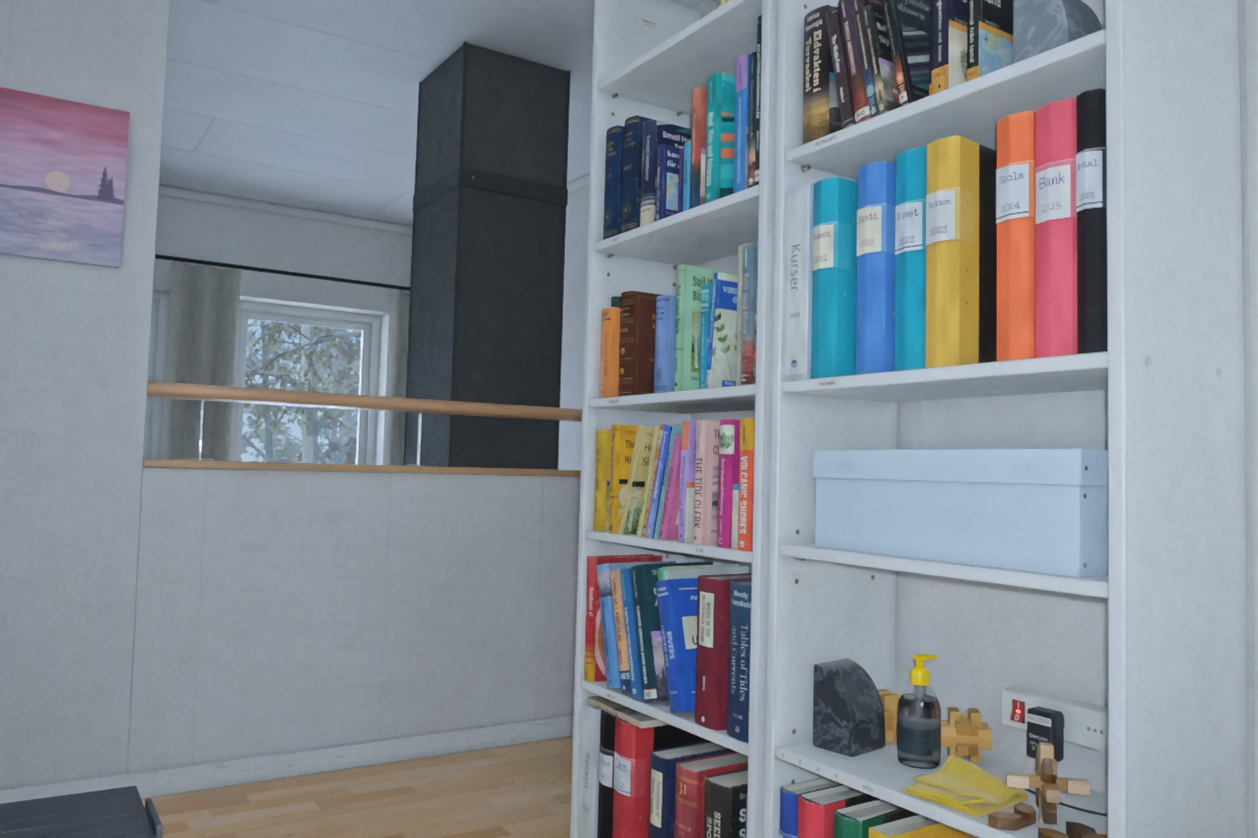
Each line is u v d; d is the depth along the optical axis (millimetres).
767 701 1523
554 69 3783
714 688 1652
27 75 2452
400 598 2946
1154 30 1125
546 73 3763
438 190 3703
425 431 3699
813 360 1496
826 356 1471
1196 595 1132
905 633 1656
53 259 2458
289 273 5846
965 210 1290
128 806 681
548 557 3232
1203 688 1134
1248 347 1217
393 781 2729
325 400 2840
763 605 1559
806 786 1539
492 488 3128
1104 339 1102
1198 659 1130
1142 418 1080
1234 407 1198
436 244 3709
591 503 2049
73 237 2480
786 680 1528
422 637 2981
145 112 2601
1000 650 1497
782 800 1496
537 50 3637
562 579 3259
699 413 2186
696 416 2194
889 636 1661
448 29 3479
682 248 2021
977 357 1299
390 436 6143
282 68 3861
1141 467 1075
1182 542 1118
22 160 2417
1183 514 1122
